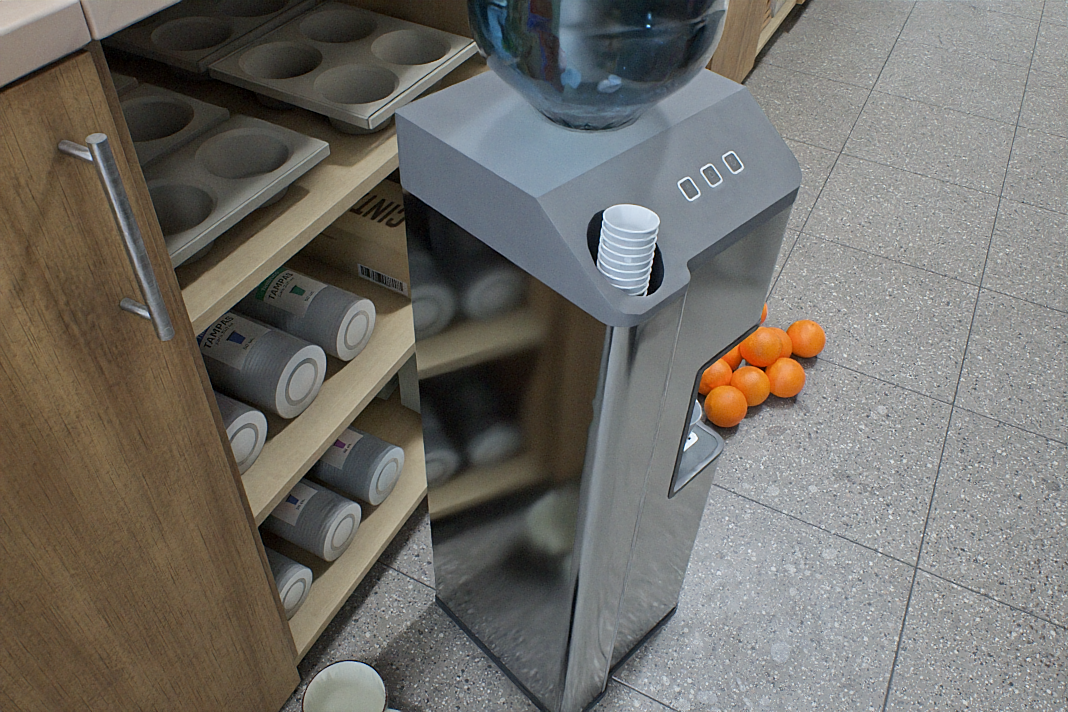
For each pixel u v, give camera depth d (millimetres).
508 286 751
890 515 1464
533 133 730
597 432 763
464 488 1032
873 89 2553
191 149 836
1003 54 2750
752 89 2529
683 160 739
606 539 888
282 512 1197
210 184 795
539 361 772
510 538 1004
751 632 1302
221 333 993
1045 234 2059
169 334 621
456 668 1247
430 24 1077
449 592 1254
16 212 524
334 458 1261
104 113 555
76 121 539
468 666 1250
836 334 1783
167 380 696
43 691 692
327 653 1257
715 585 1357
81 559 678
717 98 784
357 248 1173
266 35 1016
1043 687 1256
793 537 1426
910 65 2673
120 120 590
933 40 2807
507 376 827
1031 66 2695
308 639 1147
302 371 997
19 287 543
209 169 843
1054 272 1955
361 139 942
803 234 2027
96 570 698
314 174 890
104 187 533
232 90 1009
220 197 781
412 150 757
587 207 680
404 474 1345
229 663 941
